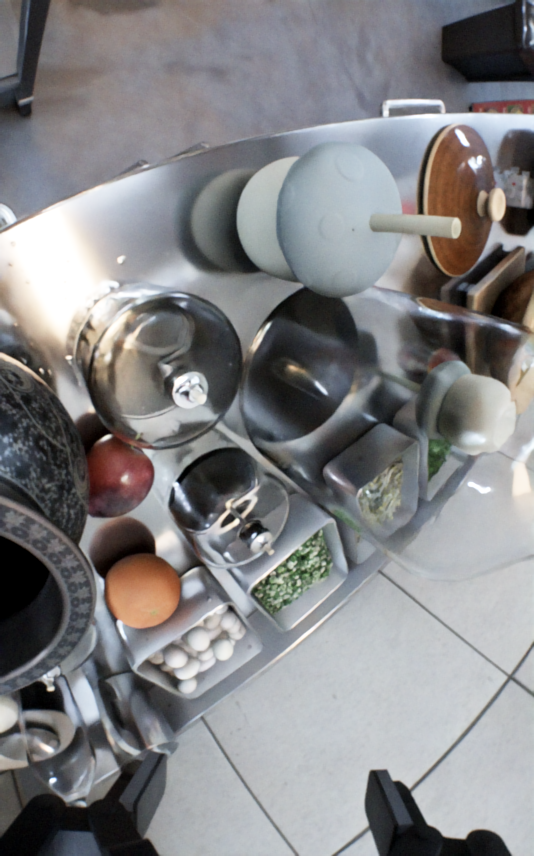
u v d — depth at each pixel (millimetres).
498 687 314
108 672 337
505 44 944
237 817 279
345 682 374
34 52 392
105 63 667
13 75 457
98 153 783
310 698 370
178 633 286
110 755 333
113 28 623
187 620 295
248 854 246
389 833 77
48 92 635
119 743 249
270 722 358
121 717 299
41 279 172
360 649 399
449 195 306
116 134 782
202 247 218
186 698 348
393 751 300
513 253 439
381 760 296
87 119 722
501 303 417
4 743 270
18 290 167
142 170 176
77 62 630
